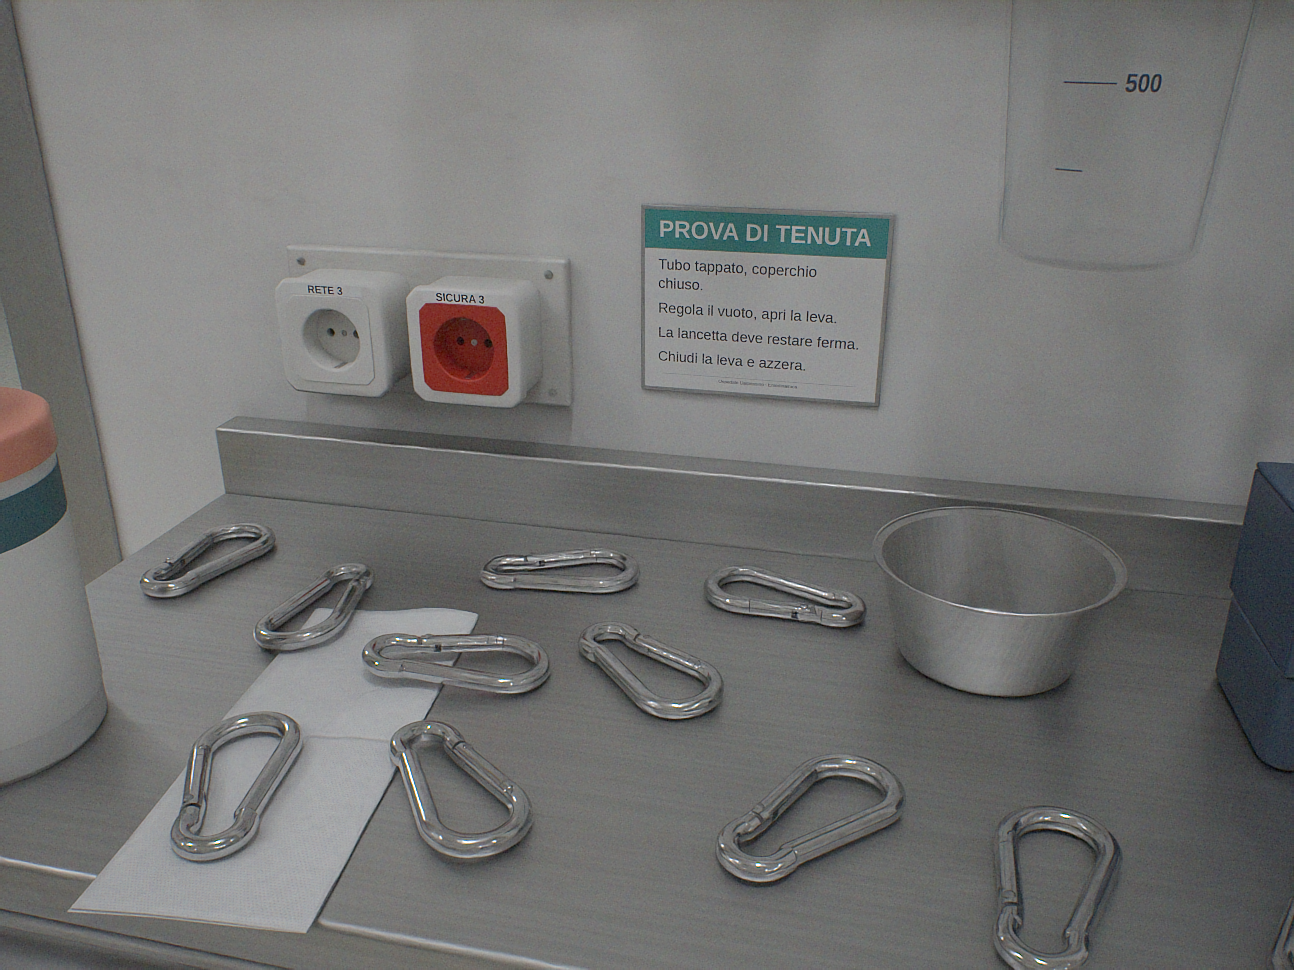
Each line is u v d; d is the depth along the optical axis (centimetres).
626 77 69.2
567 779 53.2
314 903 45.7
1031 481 72.6
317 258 77.5
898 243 69.0
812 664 62.4
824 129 67.6
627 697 59.4
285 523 79.3
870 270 69.7
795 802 51.6
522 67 70.5
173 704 58.9
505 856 48.4
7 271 84.6
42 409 51.8
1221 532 67.9
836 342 71.9
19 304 85.5
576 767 54.0
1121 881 47.0
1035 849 48.7
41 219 82.2
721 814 50.9
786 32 66.1
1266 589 54.4
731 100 68.2
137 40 75.9
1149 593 69.8
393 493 81.0
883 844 49.0
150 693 59.8
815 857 48.3
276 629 65.9
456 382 73.2
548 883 46.9
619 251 73.4
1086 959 42.1
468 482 79.2
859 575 72.1
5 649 50.7
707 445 77.1
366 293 72.5
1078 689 60.1
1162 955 43.3
